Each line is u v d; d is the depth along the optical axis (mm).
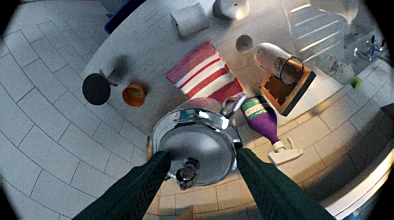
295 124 415
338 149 246
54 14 312
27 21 166
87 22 542
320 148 297
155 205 487
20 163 124
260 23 287
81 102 406
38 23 223
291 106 295
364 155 159
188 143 100
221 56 357
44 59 270
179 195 501
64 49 370
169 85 413
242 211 329
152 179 65
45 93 264
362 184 64
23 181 112
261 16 273
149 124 522
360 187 64
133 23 278
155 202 498
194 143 100
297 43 313
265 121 360
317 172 261
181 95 440
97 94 314
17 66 156
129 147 545
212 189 447
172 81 386
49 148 230
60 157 254
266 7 253
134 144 581
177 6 261
